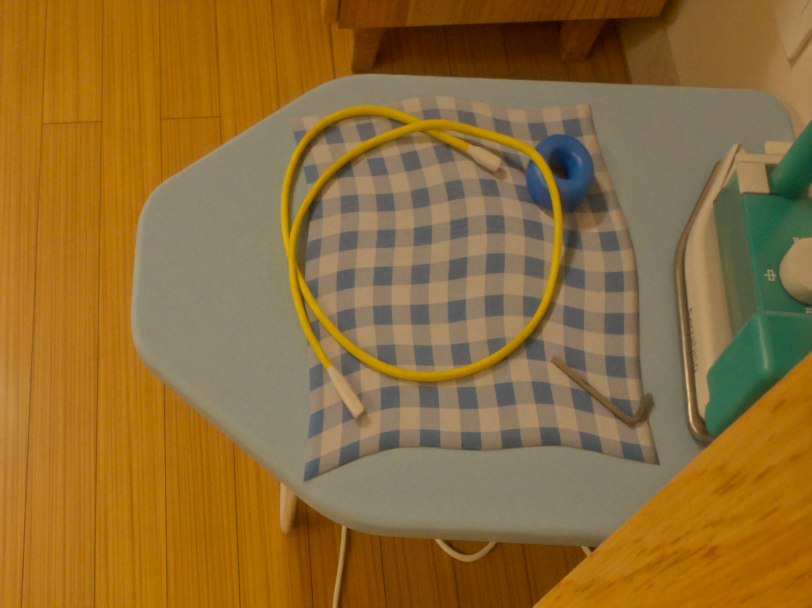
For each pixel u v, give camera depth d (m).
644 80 0.913
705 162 0.654
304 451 0.577
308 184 0.647
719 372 0.546
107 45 0.957
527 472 0.572
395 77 0.682
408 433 0.580
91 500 0.784
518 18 0.842
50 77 0.942
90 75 0.943
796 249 0.525
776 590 0.217
